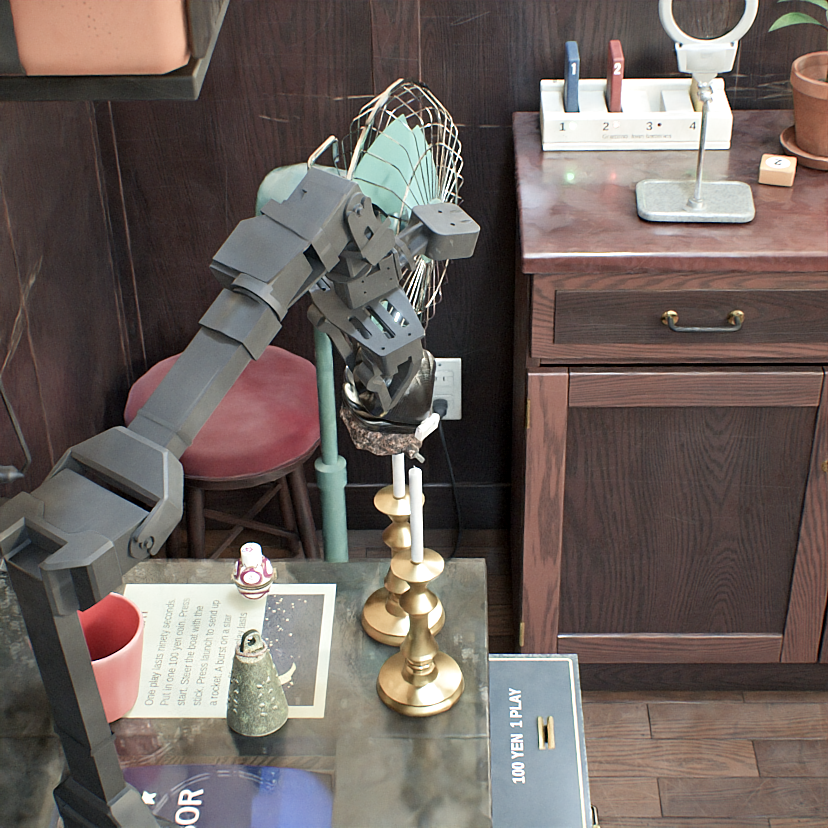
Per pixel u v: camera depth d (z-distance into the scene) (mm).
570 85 2186
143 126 2377
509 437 2696
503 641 2571
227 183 2430
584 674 2455
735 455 2181
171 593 1726
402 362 1294
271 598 1717
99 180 2400
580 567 2301
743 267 1986
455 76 2323
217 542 2789
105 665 1500
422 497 1590
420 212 1293
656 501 2229
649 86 2260
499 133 2374
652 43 2289
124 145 2396
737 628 2364
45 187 2095
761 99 2336
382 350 1248
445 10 2266
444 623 1680
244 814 1519
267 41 2297
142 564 1767
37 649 1152
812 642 2368
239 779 1558
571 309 2039
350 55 2307
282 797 1539
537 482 2204
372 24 2277
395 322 1267
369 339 1258
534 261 1986
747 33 2278
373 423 1385
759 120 2292
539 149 2225
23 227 1977
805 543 2259
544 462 2184
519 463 2331
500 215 2453
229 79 2332
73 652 1133
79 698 1157
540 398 2123
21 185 1980
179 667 1632
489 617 2619
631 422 2152
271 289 1171
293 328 2578
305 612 1697
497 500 2766
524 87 2331
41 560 1098
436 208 1306
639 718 2427
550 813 1576
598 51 2297
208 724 1566
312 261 1216
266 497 2603
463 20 2274
